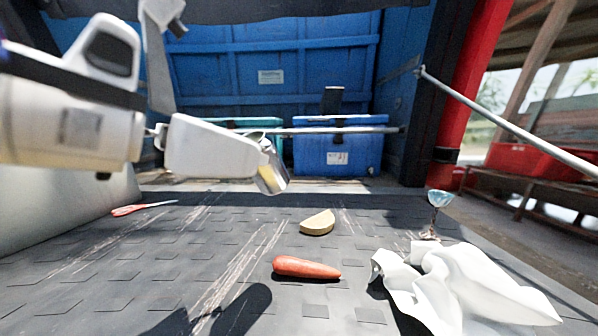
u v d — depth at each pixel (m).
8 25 0.843
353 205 0.729
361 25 1.324
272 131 0.996
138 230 0.588
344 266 0.422
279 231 0.558
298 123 1.042
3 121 0.116
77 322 0.334
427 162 0.876
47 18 0.925
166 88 0.182
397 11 1.121
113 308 0.348
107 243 0.533
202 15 0.824
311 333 0.293
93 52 0.136
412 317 0.317
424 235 0.524
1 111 0.115
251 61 1.449
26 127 0.121
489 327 0.295
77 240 0.555
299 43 1.368
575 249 1.586
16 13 0.829
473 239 0.522
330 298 0.347
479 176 2.408
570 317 0.339
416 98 0.838
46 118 0.124
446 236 0.530
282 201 0.776
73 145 0.134
